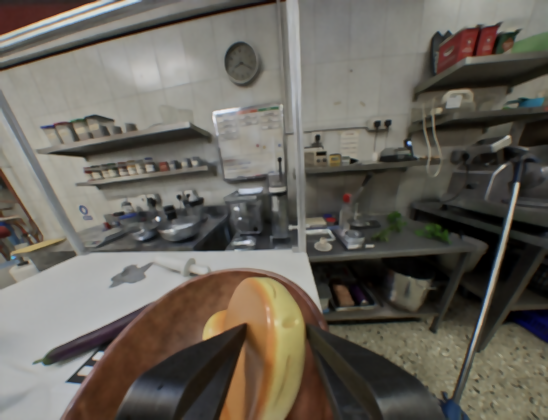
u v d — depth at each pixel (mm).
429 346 836
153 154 1198
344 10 836
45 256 890
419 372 734
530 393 613
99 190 1338
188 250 755
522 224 667
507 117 864
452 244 713
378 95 969
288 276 467
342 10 836
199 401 62
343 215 910
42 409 208
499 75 814
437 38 836
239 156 1147
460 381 546
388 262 1105
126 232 1027
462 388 537
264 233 1087
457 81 867
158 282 484
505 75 816
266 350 81
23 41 427
